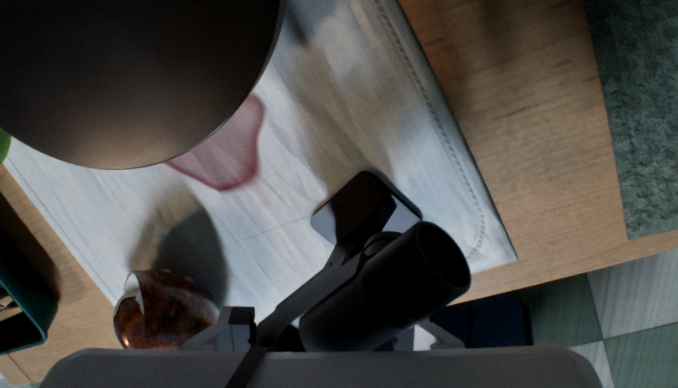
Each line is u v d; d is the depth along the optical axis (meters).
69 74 0.258
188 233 0.353
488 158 0.282
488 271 0.318
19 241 0.397
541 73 0.254
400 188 0.302
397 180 0.300
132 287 0.358
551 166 0.276
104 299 0.407
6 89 0.271
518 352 0.206
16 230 0.392
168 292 0.329
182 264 0.368
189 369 0.204
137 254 0.373
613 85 0.243
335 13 0.261
